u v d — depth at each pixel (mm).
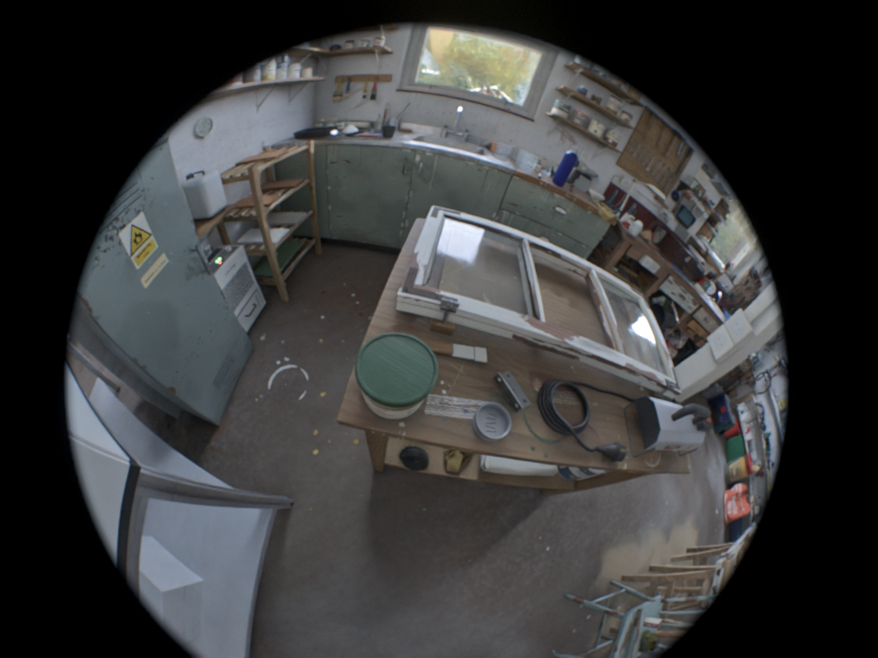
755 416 1294
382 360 336
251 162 739
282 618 661
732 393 1794
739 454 1367
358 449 1117
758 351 1297
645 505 1187
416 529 995
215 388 919
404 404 313
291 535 875
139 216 260
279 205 1357
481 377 446
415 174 1160
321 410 1166
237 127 572
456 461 869
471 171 1094
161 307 501
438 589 873
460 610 830
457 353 451
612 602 851
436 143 1232
